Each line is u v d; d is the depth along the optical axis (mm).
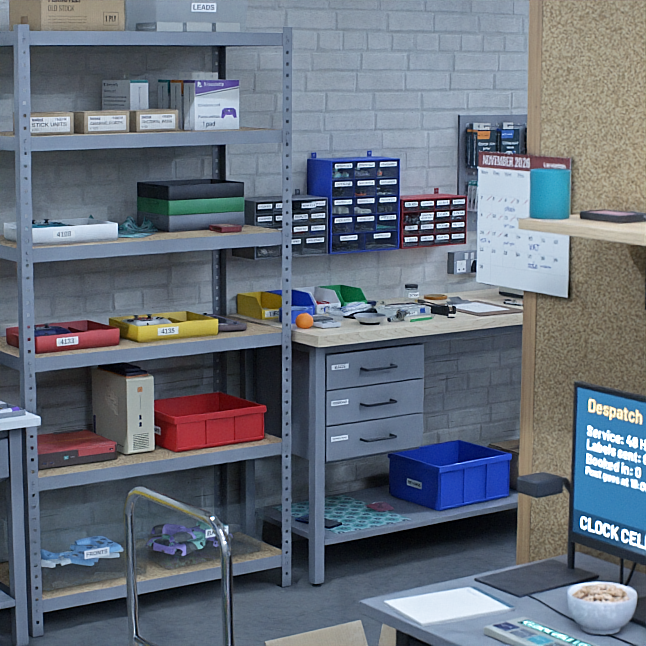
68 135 5084
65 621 5362
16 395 5552
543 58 3568
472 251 6555
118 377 5441
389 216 6155
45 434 5496
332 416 5676
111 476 5291
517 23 6581
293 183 6075
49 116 5096
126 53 5613
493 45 6527
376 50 6208
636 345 3419
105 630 5282
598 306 3500
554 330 3619
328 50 6084
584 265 3524
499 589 3343
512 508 6769
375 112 6245
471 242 6599
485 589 3350
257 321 5823
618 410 3198
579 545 3613
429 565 5999
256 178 5982
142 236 5359
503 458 6242
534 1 3574
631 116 3370
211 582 5789
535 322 3668
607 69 3413
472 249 6606
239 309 5977
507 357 6789
